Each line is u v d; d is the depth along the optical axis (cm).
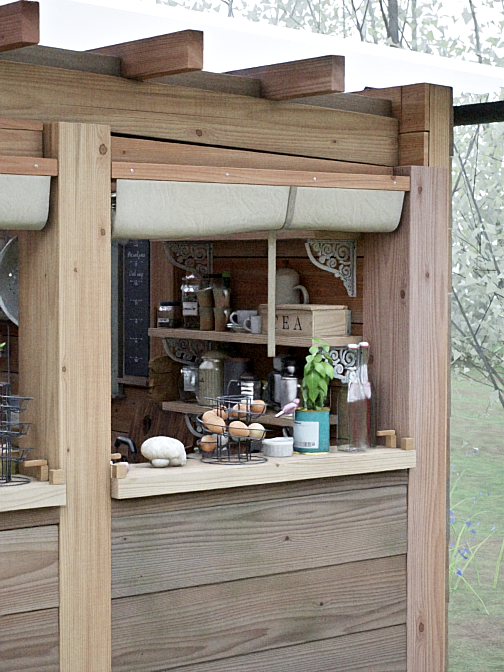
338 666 422.9
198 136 399.8
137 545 381.2
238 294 505.6
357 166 428.8
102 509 374.0
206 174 389.1
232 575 399.2
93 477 372.1
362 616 427.5
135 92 387.6
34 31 339.6
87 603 372.4
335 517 420.4
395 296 438.0
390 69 420.5
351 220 421.6
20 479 372.4
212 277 505.4
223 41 386.2
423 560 440.4
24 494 357.3
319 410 422.0
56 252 364.8
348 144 431.1
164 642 387.1
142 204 378.5
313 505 415.5
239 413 403.6
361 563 426.9
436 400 441.1
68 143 364.3
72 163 365.2
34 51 373.1
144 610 383.3
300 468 407.5
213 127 402.6
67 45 397.8
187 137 397.8
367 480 426.8
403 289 435.3
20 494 356.7
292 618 412.2
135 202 377.2
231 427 398.1
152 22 360.4
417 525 438.5
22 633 362.5
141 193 378.1
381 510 430.7
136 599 381.8
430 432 440.2
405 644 438.0
